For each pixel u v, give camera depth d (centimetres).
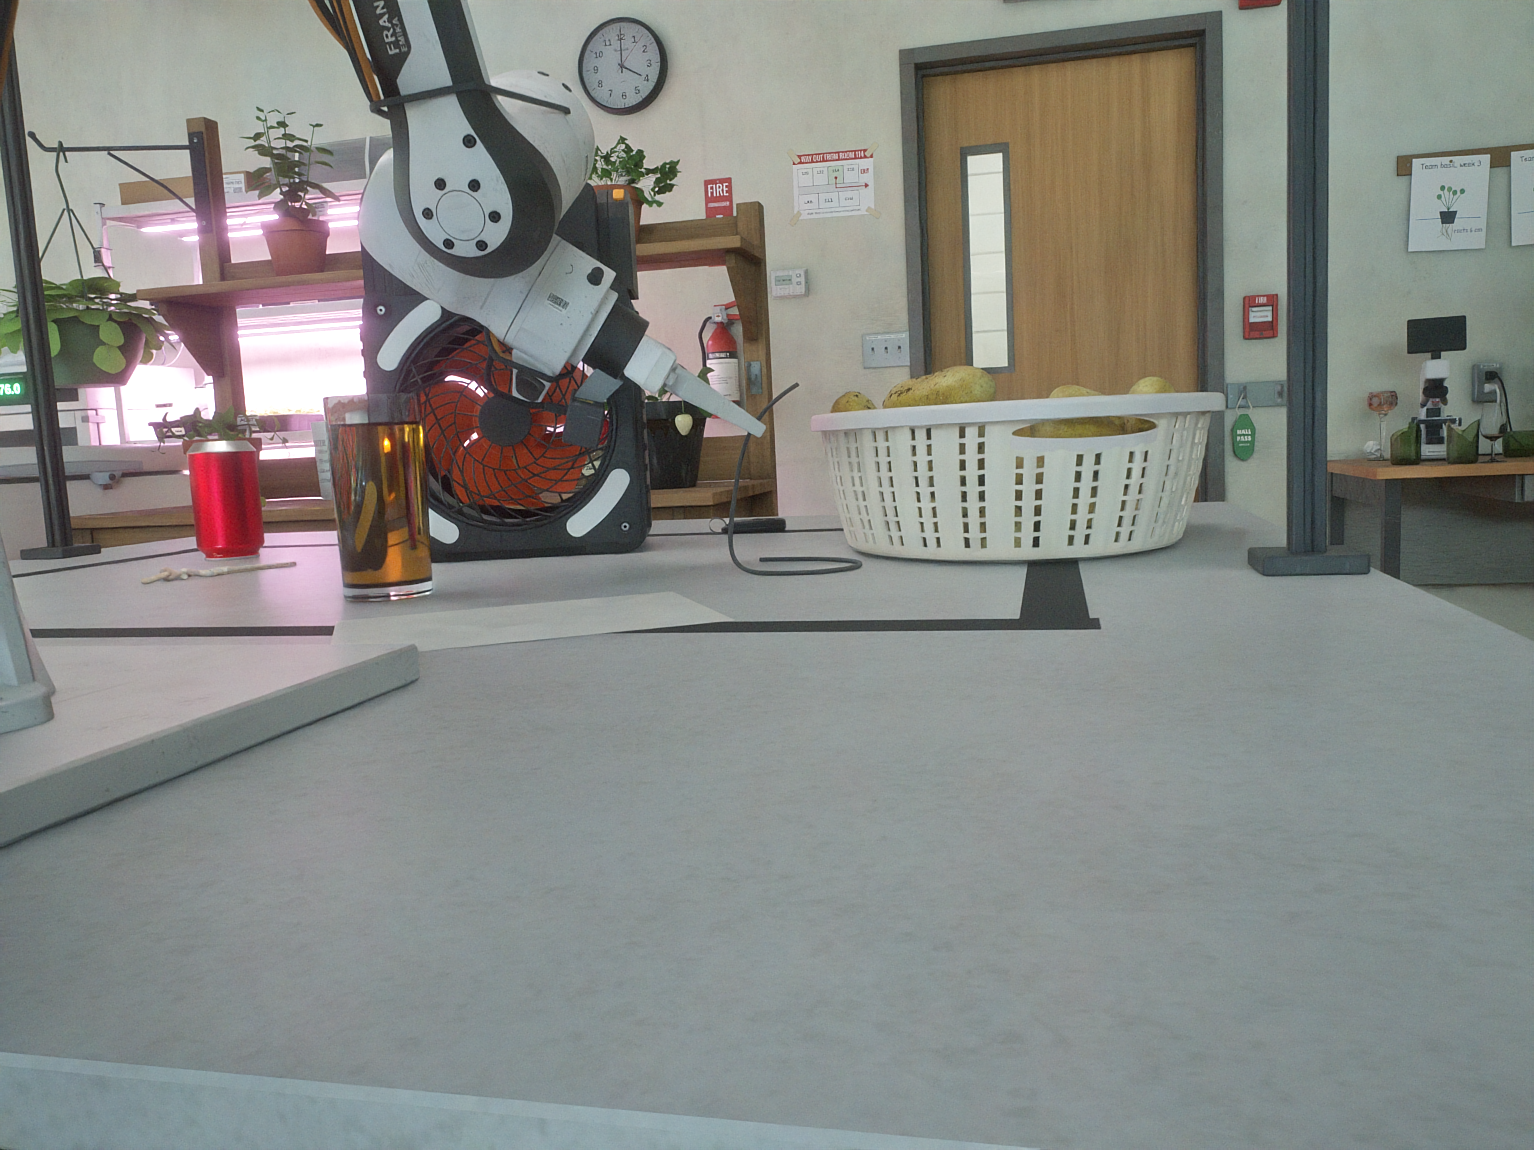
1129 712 40.1
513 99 75.7
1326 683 42.9
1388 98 367.1
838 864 27.3
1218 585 69.2
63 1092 19.9
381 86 69.9
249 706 41.0
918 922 23.8
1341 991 20.1
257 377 465.2
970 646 53.7
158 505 251.1
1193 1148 16.0
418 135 70.3
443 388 107.3
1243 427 383.6
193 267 456.3
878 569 85.8
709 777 34.8
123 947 24.5
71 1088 19.9
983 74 403.0
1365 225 372.8
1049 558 83.3
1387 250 372.3
